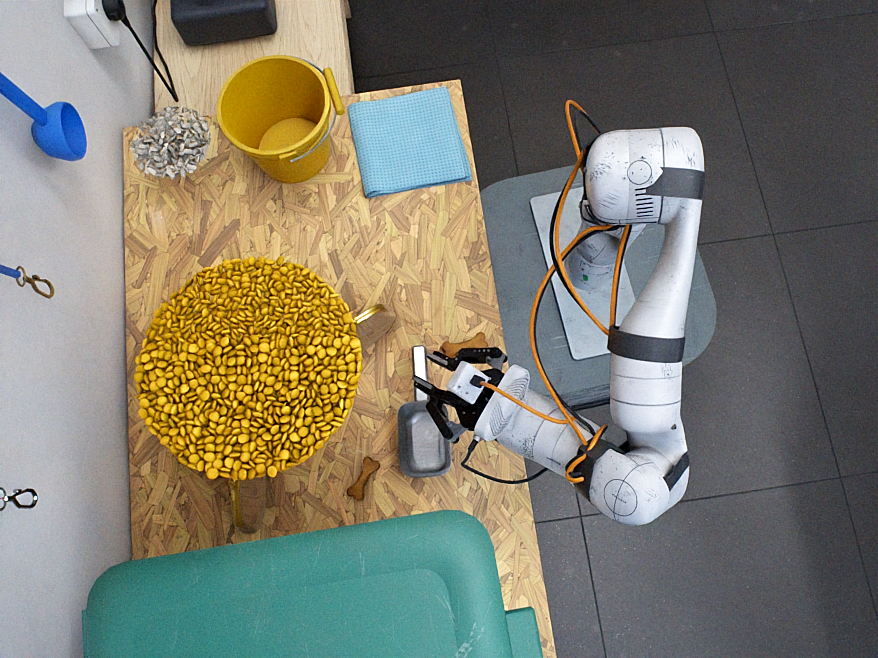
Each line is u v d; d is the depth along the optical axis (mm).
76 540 862
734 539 1501
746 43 1815
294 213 1120
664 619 1464
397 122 1150
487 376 840
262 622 605
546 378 761
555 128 1768
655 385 654
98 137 1084
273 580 611
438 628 599
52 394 856
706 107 1770
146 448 1031
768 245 1670
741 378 1590
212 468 759
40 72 929
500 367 848
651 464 675
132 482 1019
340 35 1345
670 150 613
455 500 998
